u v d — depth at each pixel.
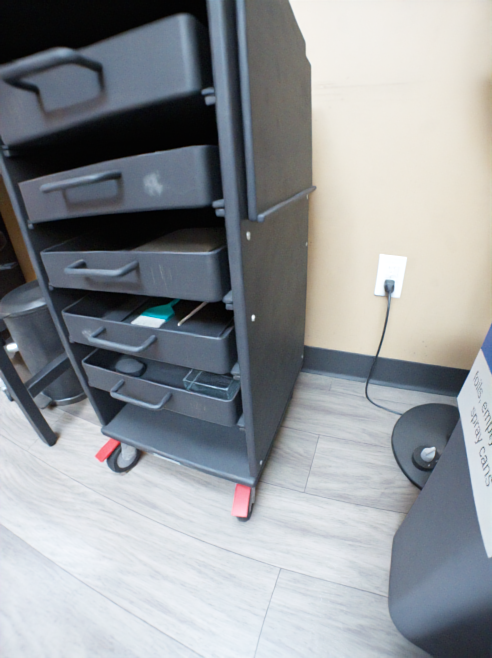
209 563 0.512
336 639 0.392
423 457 0.629
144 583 0.476
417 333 0.795
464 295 0.689
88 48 0.233
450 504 0.295
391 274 0.733
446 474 0.335
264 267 0.379
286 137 0.350
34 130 0.300
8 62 0.336
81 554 0.518
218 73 0.213
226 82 0.216
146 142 0.608
